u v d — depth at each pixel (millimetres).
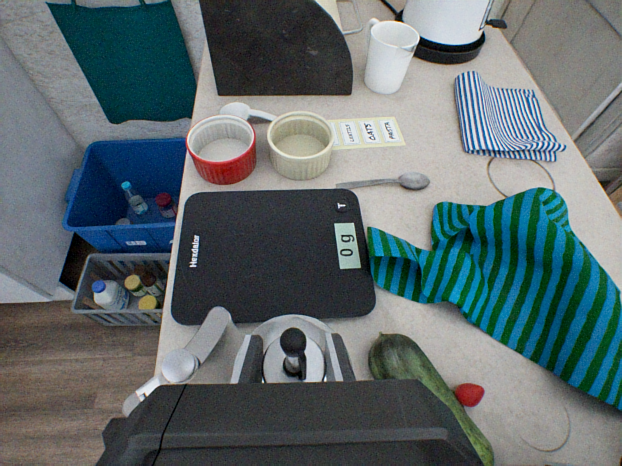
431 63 618
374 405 104
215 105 529
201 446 91
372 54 518
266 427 95
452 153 502
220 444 91
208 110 523
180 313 343
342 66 509
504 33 2028
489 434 316
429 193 461
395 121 531
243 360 149
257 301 353
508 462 305
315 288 364
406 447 91
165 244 1217
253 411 101
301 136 491
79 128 1230
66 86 1079
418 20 590
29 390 1110
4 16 877
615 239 439
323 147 482
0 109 921
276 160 443
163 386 111
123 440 93
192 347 240
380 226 430
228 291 357
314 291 362
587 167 504
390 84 546
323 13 440
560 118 1661
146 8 865
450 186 469
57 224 1159
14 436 1040
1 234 916
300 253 384
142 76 1025
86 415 1084
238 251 382
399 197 455
